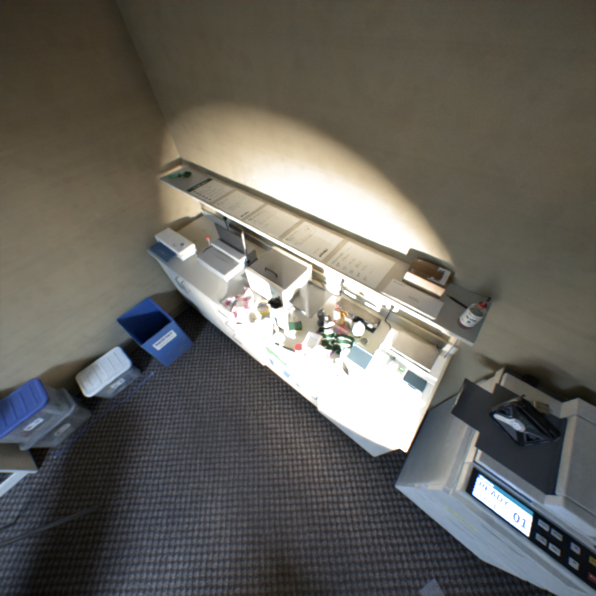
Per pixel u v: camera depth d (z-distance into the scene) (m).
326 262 1.248
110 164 1.647
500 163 0.758
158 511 1.737
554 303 0.918
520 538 0.871
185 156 1.909
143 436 2.028
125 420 2.108
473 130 0.749
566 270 0.829
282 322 1.506
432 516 1.562
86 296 1.930
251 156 1.440
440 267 1.101
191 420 2.087
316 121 1.048
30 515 1.753
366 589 1.479
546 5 0.539
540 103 0.633
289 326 1.546
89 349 2.159
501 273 0.970
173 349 2.328
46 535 1.685
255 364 2.364
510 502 0.919
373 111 0.887
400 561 1.543
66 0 1.204
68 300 1.846
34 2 1.140
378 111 0.877
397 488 1.694
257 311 1.629
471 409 1.063
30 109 1.280
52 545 1.653
